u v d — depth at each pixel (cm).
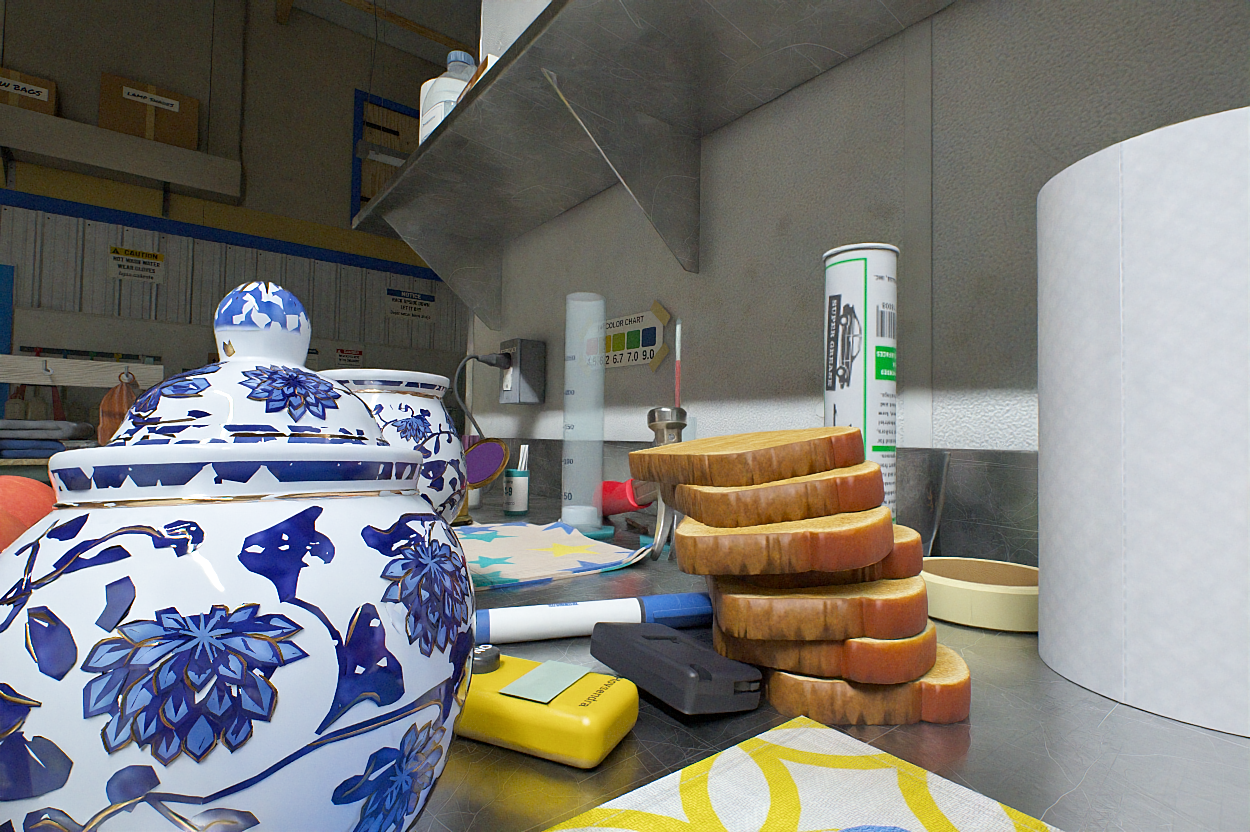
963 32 53.4
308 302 556.0
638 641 24.4
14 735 8.3
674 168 75.7
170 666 8.6
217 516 9.9
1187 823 16.5
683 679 21.6
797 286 66.6
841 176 62.6
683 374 80.7
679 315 81.7
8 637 8.7
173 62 486.3
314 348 557.0
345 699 9.7
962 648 30.4
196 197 502.0
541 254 112.3
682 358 80.9
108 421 199.5
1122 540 24.3
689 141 77.4
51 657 8.4
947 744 20.7
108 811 8.3
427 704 11.1
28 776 8.3
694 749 20.1
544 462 103.8
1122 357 24.5
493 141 80.3
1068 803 17.3
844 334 40.8
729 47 60.2
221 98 506.4
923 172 55.7
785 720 22.3
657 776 18.5
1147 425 23.7
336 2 543.8
